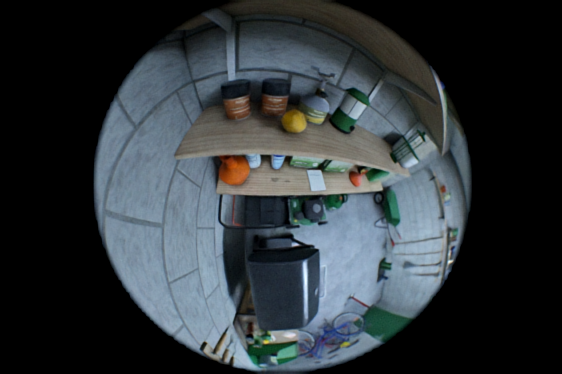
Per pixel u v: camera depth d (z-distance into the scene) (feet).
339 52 0.397
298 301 1.058
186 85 0.494
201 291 0.646
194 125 0.787
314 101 0.786
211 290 0.869
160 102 0.291
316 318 2.531
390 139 1.543
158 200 0.493
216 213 1.879
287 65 0.661
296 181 2.036
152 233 0.345
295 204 4.831
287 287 1.201
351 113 0.819
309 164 2.065
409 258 2.399
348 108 0.794
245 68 0.643
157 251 0.330
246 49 0.414
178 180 0.813
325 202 5.478
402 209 4.428
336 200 4.897
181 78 0.361
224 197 2.423
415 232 2.744
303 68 0.689
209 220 1.543
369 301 2.765
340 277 4.028
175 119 0.578
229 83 0.536
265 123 0.895
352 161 0.932
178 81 0.351
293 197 4.791
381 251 4.893
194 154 0.669
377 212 6.295
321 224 4.860
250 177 1.917
